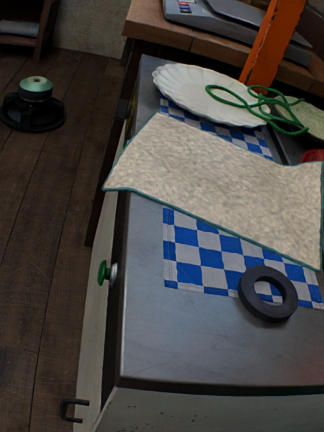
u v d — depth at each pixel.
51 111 2.079
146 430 0.495
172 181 0.583
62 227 1.554
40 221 1.541
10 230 1.460
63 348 1.184
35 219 1.540
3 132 1.887
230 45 0.976
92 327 0.804
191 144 0.673
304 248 0.560
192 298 0.444
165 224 0.519
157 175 0.583
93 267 1.136
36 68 2.505
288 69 0.999
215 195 0.588
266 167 0.695
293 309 0.456
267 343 0.425
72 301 1.323
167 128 0.692
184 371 0.373
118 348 0.388
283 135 0.833
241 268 0.499
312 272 0.533
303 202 0.647
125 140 0.898
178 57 1.037
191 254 0.493
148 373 0.362
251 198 0.610
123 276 0.449
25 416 0.974
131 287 0.432
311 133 0.858
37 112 2.003
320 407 0.474
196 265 0.482
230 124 0.733
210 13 0.997
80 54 2.860
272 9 0.825
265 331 0.437
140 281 0.441
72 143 1.974
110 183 0.568
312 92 1.044
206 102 0.810
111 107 2.350
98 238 1.158
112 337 0.482
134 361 0.367
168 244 0.494
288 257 0.535
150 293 0.433
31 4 2.572
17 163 1.748
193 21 0.976
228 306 0.450
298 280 0.513
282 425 0.518
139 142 0.635
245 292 0.456
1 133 1.876
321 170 0.654
